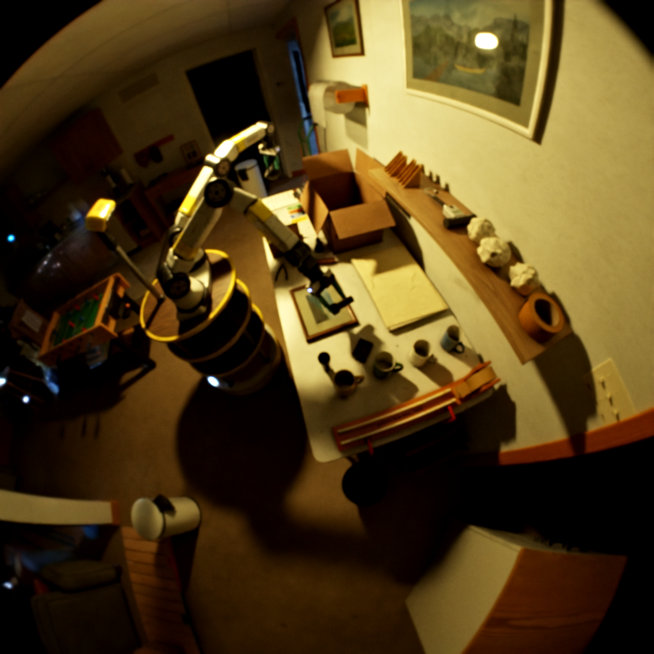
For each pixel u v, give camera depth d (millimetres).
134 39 721
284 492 1332
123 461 1548
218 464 1482
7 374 1554
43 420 1876
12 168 1367
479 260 559
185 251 801
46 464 1550
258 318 1532
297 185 3289
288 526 1206
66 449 1643
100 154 2020
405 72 589
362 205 1070
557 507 821
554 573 286
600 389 313
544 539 534
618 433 240
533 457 564
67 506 892
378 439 787
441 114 581
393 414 798
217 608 880
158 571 1007
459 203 704
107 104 1727
